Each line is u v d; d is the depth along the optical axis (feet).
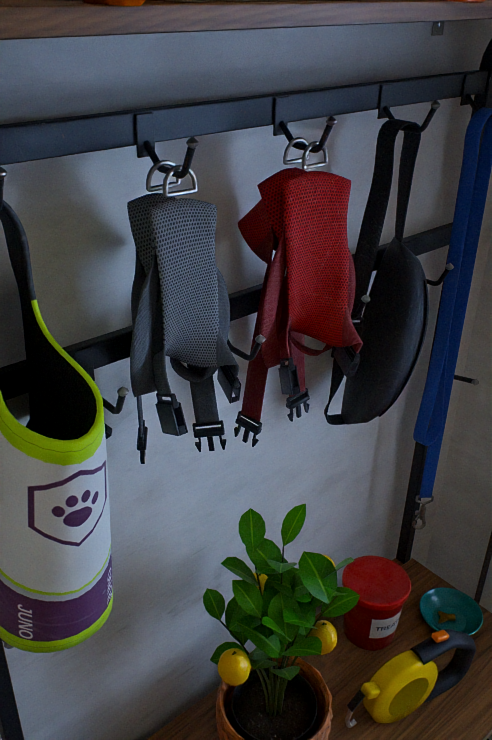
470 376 4.117
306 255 2.357
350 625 3.731
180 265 1.997
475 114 2.807
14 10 1.210
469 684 3.581
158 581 3.012
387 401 2.905
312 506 3.606
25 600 1.794
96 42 1.915
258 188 2.300
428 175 3.153
